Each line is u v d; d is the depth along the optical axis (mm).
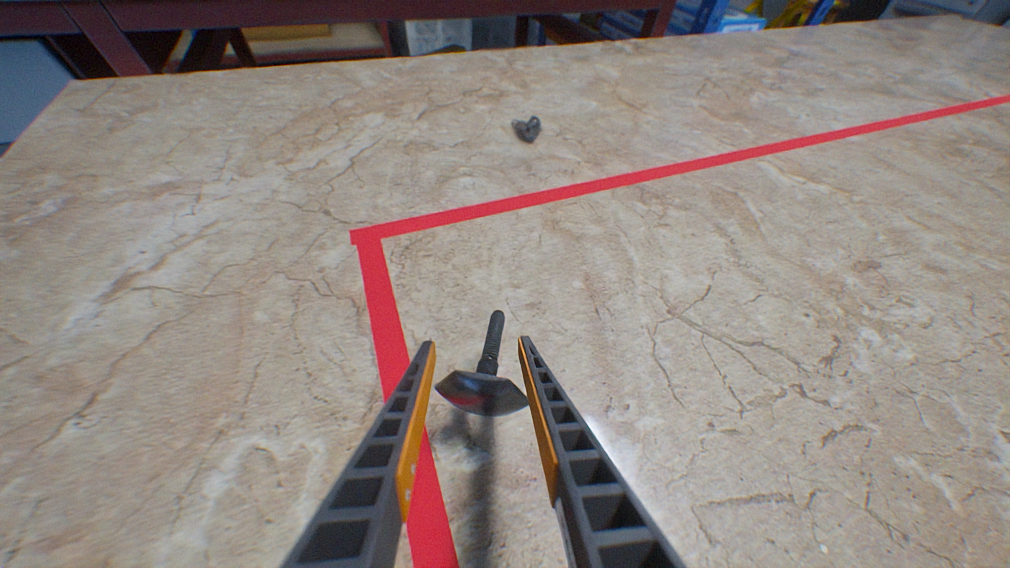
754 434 178
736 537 149
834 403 192
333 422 170
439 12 552
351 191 288
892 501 162
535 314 218
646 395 188
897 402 194
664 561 61
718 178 334
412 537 142
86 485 148
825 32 724
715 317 225
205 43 722
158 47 669
